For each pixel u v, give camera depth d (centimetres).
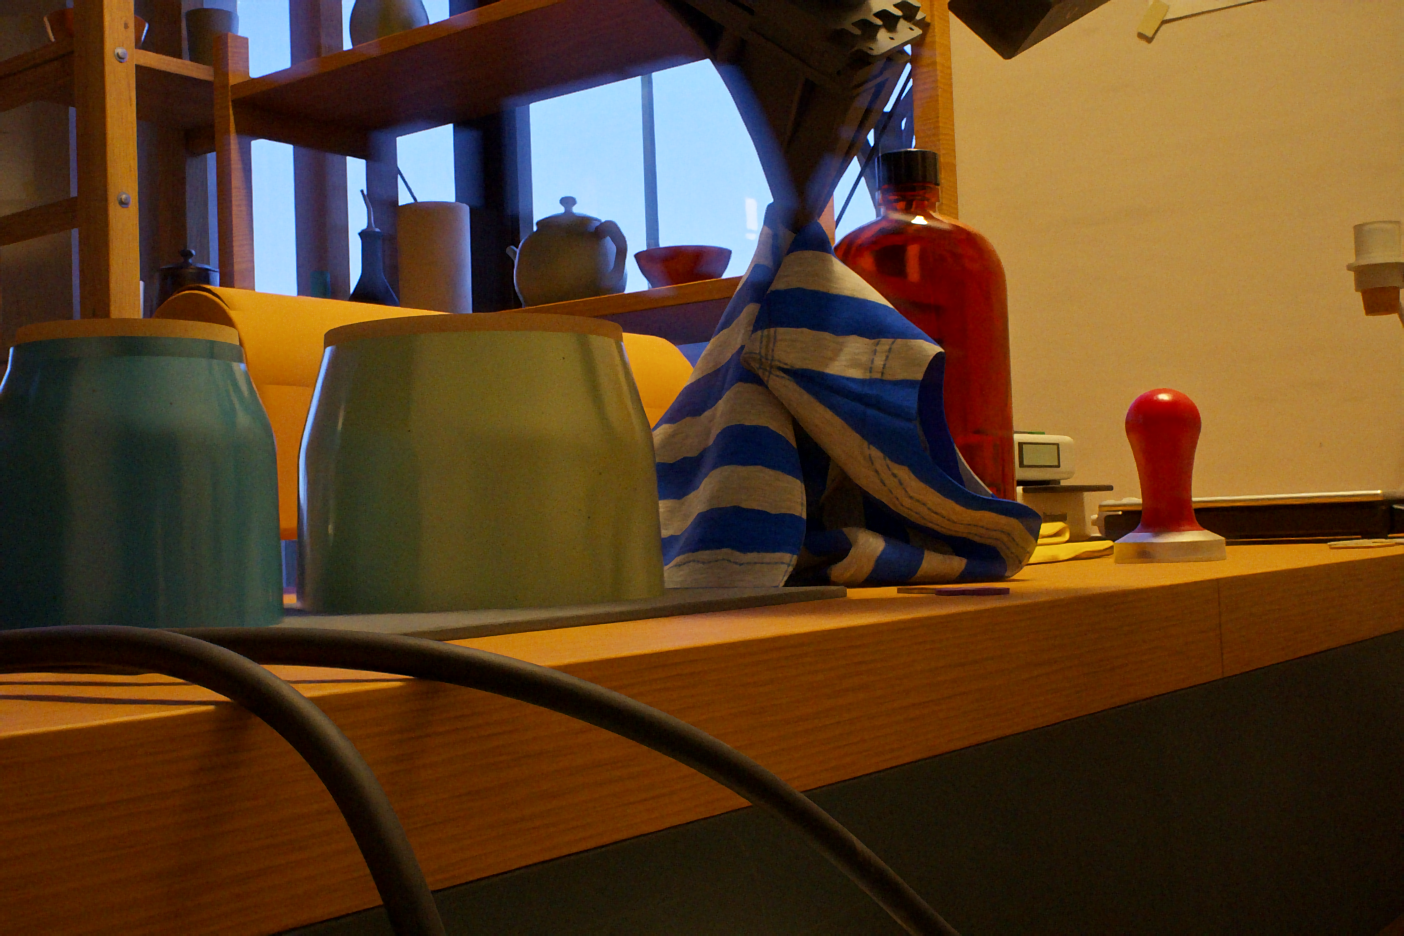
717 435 69.0
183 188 257.4
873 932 43.2
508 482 52.1
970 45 183.3
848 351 68.8
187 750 26.9
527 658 35.3
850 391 68.1
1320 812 73.4
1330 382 159.4
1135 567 79.7
